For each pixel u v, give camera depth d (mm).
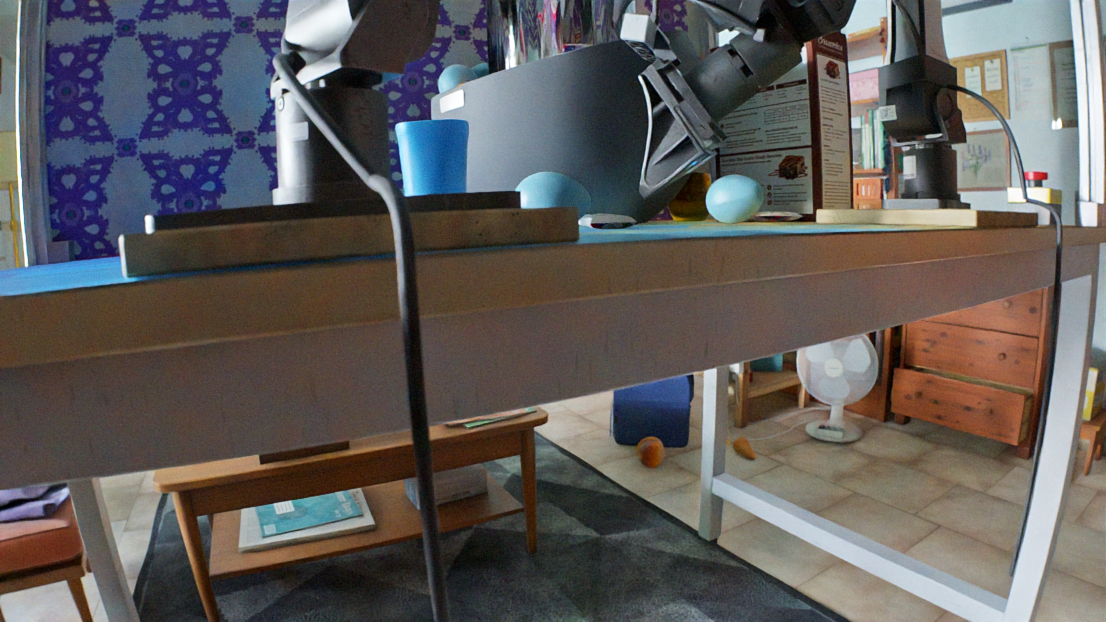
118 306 180
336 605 1373
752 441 2376
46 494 1222
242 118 993
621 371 294
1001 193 2108
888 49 580
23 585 1049
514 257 249
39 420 177
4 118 3897
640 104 663
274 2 986
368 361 235
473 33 1177
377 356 237
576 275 264
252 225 210
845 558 1177
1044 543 781
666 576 1473
